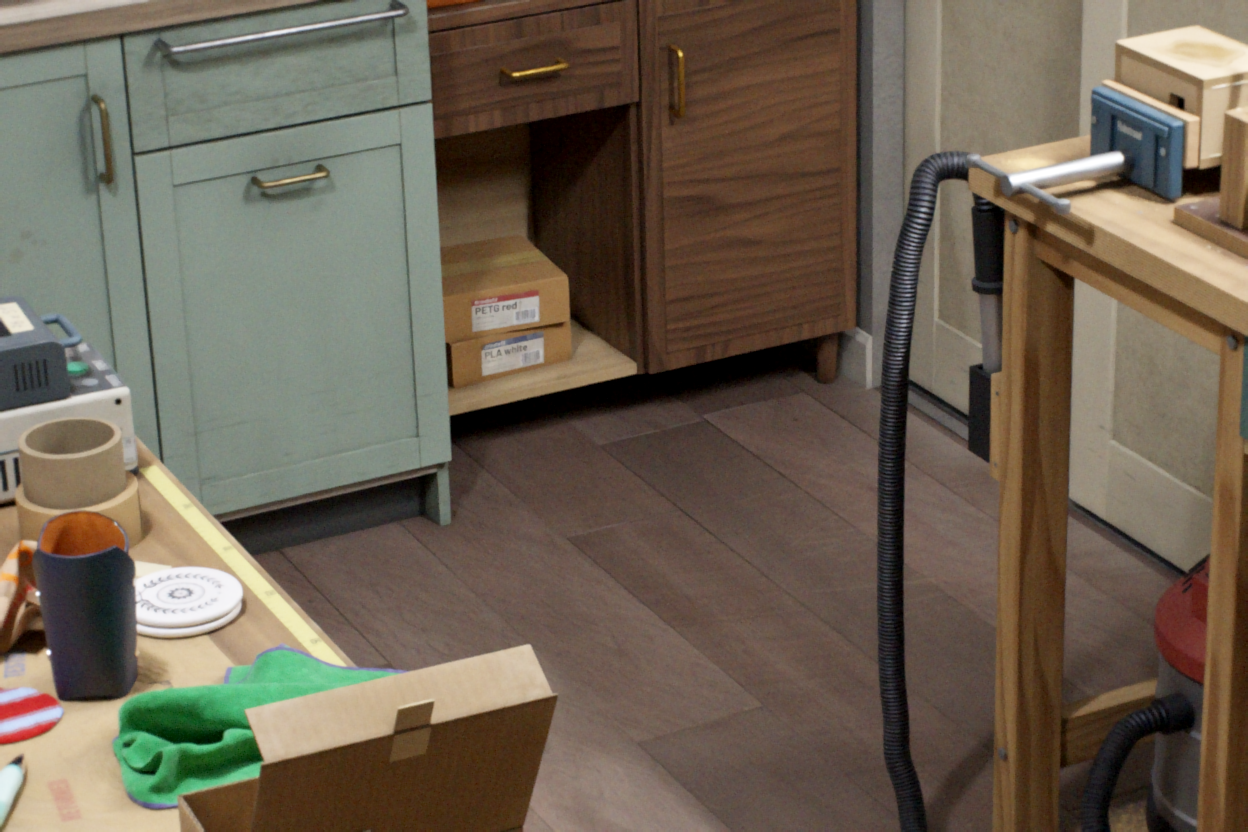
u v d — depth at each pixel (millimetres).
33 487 2739
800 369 5309
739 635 4450
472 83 4710
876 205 5107
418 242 4585
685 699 4286
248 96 4390
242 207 4444
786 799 4041
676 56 4854
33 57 4223
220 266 4460
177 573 2689
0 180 4267
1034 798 3880
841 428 5085
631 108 4874
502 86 4735
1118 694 3919
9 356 2805
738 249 5029
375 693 2060
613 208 5001
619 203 4978
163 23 4269
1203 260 3278
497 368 4995
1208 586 3645
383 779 2080
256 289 4498
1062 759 3887
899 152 5091
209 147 4384
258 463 4597
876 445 5022
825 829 3972
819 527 4757
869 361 5209
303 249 4510
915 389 5212
